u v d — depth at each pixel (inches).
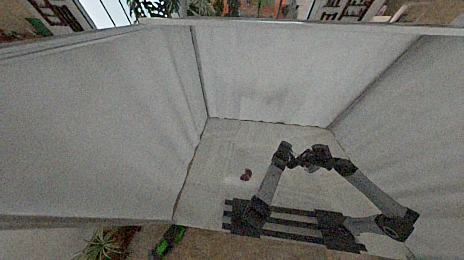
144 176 20.08
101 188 13.45
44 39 8.15
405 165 28.76
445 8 129.49
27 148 8.44
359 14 100.42
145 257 46.42
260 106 48.19
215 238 50.57
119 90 14.34
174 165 29.25
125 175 16.42
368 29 13.49
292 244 49.71
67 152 10.49
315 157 25.10
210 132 50.11
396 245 27.01
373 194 17.68
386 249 26.53
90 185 12.37
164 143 24.49
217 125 53.12
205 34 32.15
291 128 52.63
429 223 24.54
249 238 50.76
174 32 24.39
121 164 15.74
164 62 22.12
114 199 14.93
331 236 26.64
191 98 36.22
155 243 49.19
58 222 9.42
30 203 8.59
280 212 30.97
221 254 47.34
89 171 12.23
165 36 21.59
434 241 23.43
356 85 37.82
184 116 32.68
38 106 8.78
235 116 54.97
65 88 9.92
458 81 22.66
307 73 36.80
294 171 38.81
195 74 37.52
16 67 7.72
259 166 39.81
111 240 38.01
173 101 26.71
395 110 31.29
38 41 7.70
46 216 8.66
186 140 34.94
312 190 34.86
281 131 51.25
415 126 27.60
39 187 8.99
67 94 10.07
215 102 50.44
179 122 29.92
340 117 46.55
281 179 36.93
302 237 26.89
